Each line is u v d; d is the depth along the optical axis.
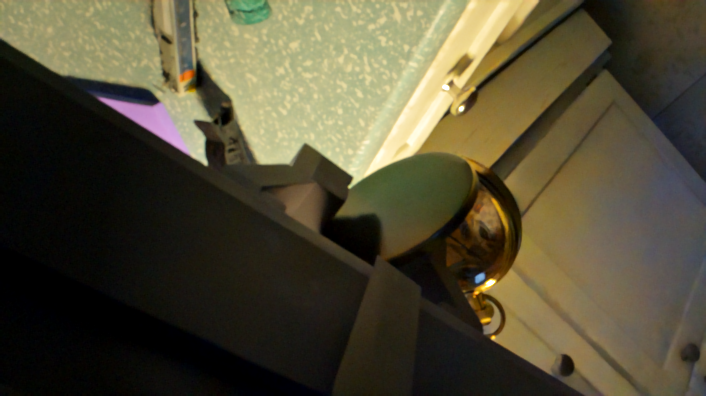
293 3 0.356
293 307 0.086
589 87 1.061
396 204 0.145
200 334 0.071
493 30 0.490
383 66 0.362
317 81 0.393
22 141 0.068
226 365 0.073
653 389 0.861
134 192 0.077
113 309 0.065
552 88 0.926
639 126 1.122
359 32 0.351
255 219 0.092
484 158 0.769
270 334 0.080
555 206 0.878
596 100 1.058
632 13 1.154
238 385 0.073
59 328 0.060
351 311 0.096
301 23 0.364
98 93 0.509
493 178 0.170
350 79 0.380
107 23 0.441
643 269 0.959
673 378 0.900
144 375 0.064
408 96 0.401
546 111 0.983
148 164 0.082
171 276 0.073
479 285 0.186
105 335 0.064
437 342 0.109
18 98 0.071
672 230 1.058
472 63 0.529
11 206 0.062
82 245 0.066
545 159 0.902
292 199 0.126
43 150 0.070
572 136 0.969
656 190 1.074
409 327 0.098
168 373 0.067
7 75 0.072
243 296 0.080
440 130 0.738
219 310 0.075
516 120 0.840
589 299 0.846
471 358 0.115
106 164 0.076
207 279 0.077
